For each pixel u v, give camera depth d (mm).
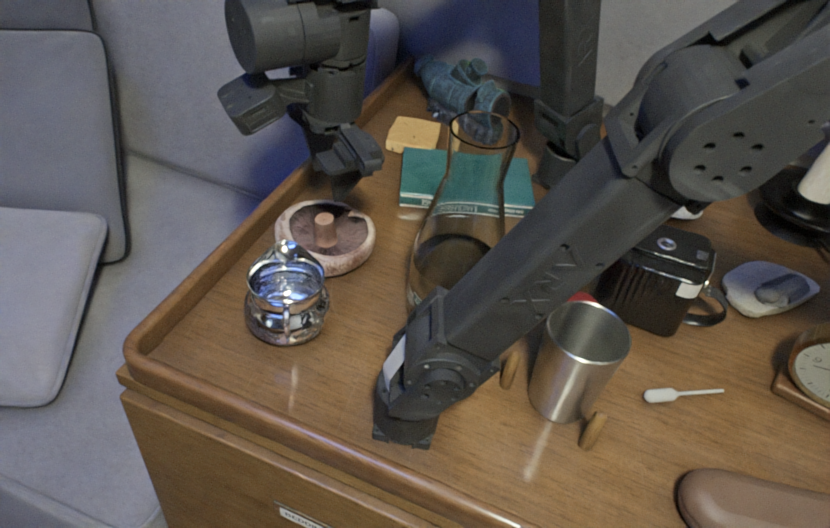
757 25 363
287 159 1176
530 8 955
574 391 555
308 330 611
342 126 578
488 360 479
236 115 527
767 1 339
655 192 364
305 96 563
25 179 1012
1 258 910
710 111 316
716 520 509
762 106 307
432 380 477
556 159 839
